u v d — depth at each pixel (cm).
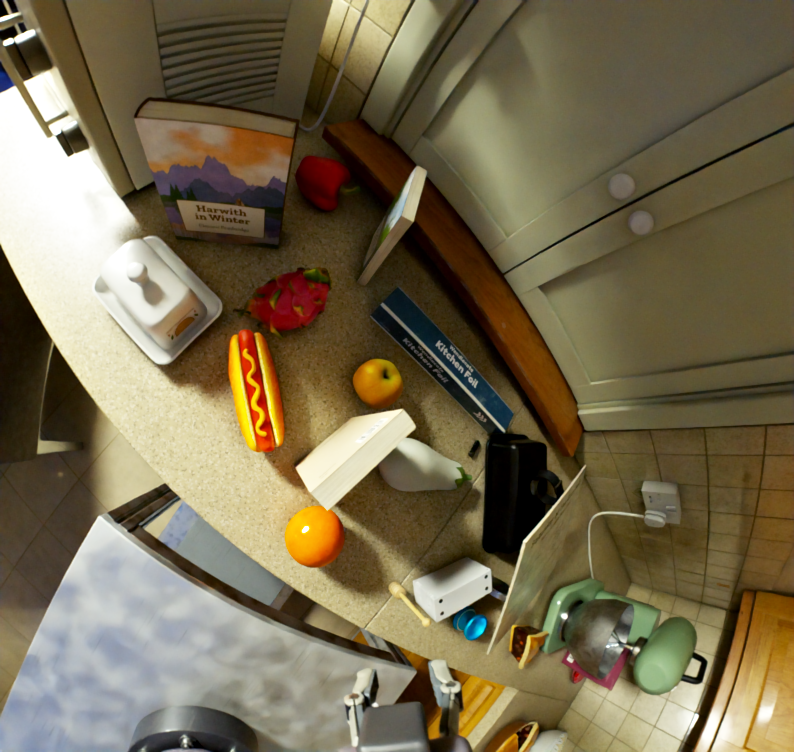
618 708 57.8
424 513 43.5
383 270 43.3
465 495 48.2
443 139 33.7
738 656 33.7
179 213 23.6
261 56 18.7
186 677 22.9
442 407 46.8
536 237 37.2
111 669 17.9
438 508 44.9
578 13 11.5
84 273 21.4
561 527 48.9
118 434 80.8
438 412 46.3
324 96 34.6
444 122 31.2
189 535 73.8
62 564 60.3
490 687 61.8
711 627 55.6
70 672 14.5
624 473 57.6
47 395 64.5
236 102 23.3
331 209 37.7
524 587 40.9
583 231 31.7
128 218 24.0
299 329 36.2
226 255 31.4
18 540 50.5
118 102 12.2
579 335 45.3
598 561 74.7
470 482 48.6
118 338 24.3
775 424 24.0
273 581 85.6
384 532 39.9
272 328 30.9
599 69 15.4
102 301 21.7
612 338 40.9
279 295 28.2
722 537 43.5
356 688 12.0
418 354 42.7
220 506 29.5
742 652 33.6
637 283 31.7
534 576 44.1
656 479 50.8
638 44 11.0
